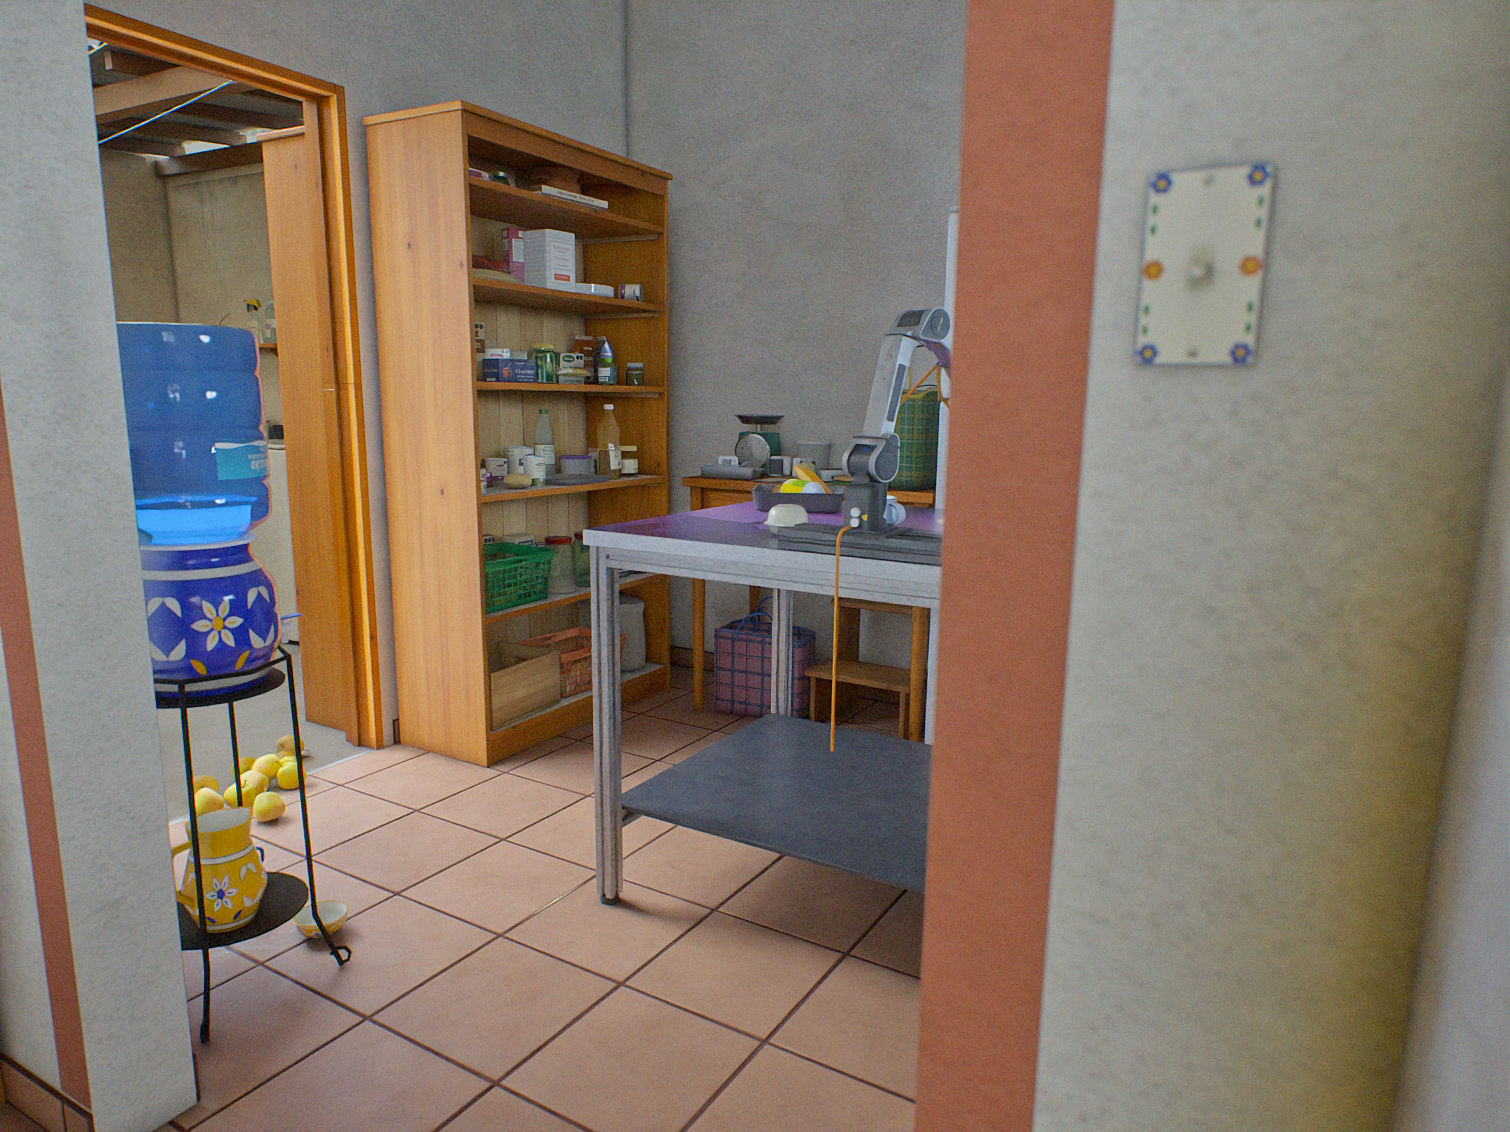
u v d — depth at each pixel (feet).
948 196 11.110
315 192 9.677
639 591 12.829
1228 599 1.925
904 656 12.248
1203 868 2.026
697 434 13.267
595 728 7.198
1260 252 1.793
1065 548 2.064
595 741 7.218
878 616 12.341
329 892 7.544
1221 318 1.840
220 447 5.534
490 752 10.115
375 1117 5.218
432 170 9.221
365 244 9.777
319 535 10.764
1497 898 1.253
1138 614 2.013
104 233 4.476
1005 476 2.104
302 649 11.227
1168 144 1.856
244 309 17.654
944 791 2.287
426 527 9.999
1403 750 1.816
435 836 8.515
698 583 11.648
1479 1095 1.226
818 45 11.597
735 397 12.886
